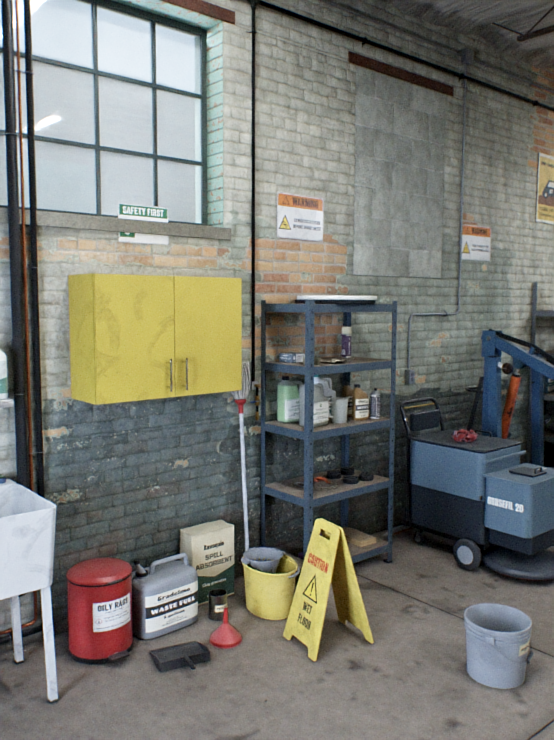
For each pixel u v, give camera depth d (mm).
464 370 5647
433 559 4545
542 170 6171
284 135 4221
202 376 3595
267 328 4250
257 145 4092
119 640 3260
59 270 3366
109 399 3259
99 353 3208
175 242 3778
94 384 3230
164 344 3431
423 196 5136
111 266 3543
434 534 5035
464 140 5365
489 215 5709
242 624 3619
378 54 4700
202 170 4053
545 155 6185
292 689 3013
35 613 3392
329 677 3111
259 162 4110
